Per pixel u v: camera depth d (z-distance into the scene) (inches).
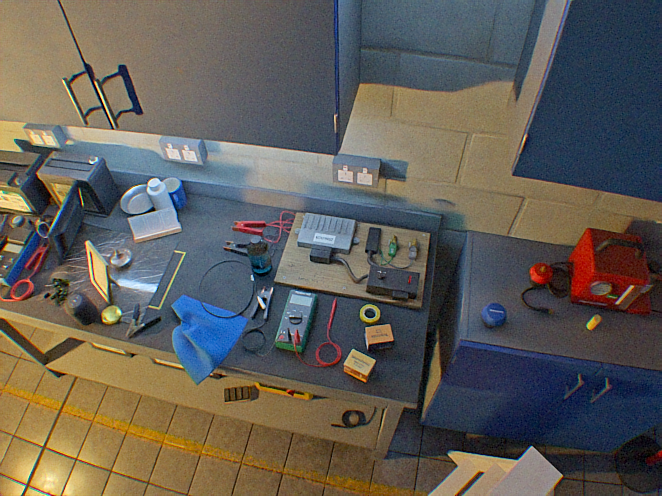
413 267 62.40
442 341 73.00
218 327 58.26
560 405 64.24
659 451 71.71
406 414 86.65
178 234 67.72
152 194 63.95
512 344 55.39
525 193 57.88
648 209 54.63
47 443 84.13
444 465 80.86
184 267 64.34
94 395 89.99
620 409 61.64
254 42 36.06
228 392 82.66
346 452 82.97
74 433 85.41
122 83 42.15
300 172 64.05
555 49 31.62
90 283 63.04
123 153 68.74
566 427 70.82
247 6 33.63
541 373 57.32
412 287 58.71
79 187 65.60
